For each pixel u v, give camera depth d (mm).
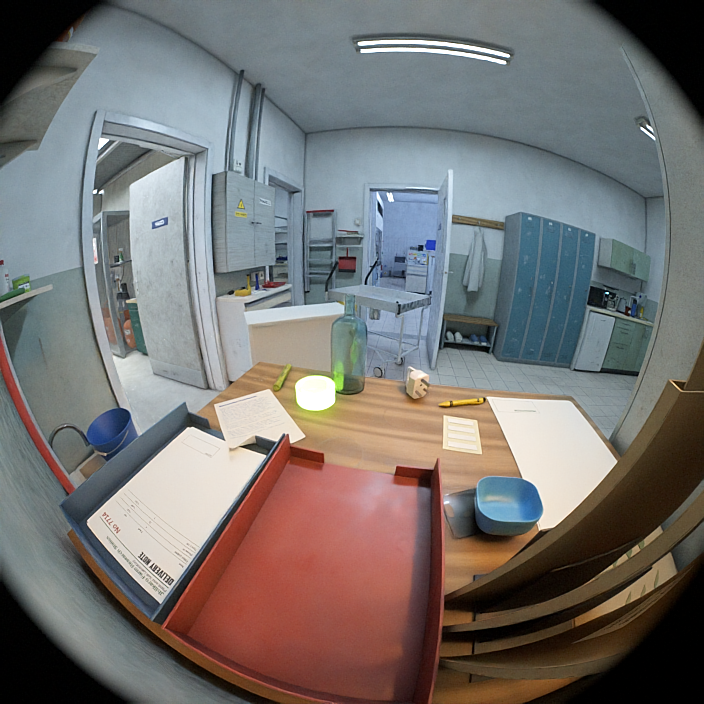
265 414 513
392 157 2677
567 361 2523
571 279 2192
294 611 162
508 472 348
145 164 2112
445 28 679
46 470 370
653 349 255
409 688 68
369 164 2779
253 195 1817
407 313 4902
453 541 248
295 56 1132
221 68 1043
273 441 399
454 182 2612
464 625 99
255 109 1581
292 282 3497
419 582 197
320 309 1791
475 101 1566
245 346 1891
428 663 86
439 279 2487
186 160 1360
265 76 1364
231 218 1623
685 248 131
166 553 189
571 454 347
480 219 2677
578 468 309
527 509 249
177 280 1719
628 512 53
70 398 704
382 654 114
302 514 294
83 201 611
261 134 1891
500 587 119
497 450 403
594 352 2278
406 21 688
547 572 92
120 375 2130
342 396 595
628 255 1873
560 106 1052
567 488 277
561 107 1058
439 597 149
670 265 186
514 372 2504
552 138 1682
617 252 1940
